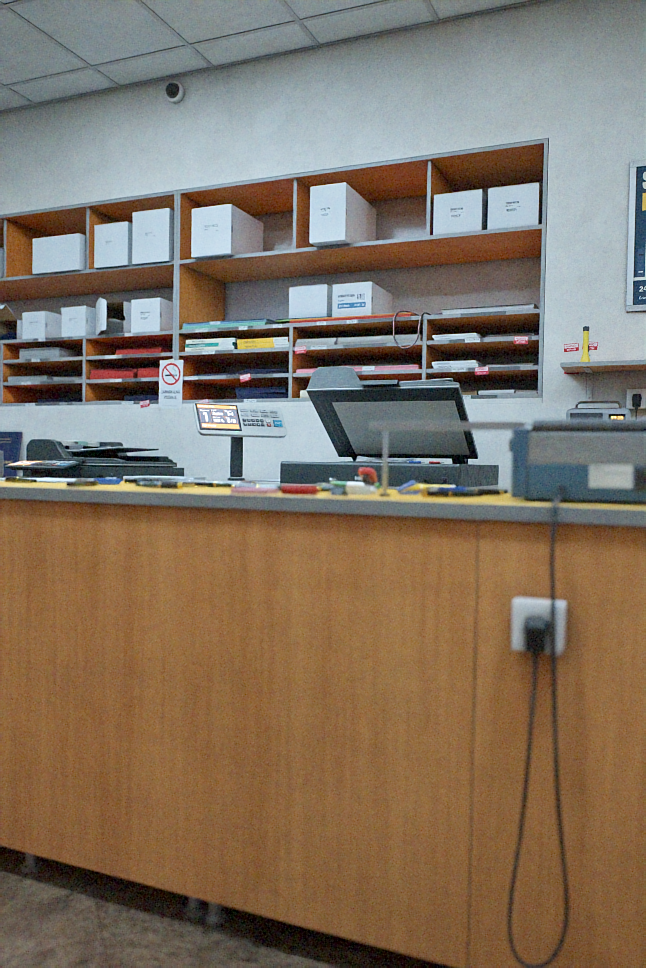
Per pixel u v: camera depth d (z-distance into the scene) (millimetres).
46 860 1909
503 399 3620
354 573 1475
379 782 1464
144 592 1660
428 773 1427
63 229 4982
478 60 3632
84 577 1720
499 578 1370
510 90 3578
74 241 4523
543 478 1415
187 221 4340
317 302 4096
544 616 1296
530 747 1280
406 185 4093
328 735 1502
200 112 4210
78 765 1737
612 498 1371
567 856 1335
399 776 1448
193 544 1610
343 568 1483
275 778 1548
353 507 1460
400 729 1446
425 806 1430
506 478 3621
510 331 4053
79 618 1728
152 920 1668
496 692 1376
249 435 3507
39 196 4647
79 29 3820
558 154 3503
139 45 3957
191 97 4230
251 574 1560
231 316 4714
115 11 3661
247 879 1577
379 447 3533
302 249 3995
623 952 1303
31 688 1785
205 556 1600
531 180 3990
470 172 3896
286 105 4014
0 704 1822
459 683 1401
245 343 4152
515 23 3564
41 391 5087
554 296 3522
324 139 3936
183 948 1574
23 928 1631
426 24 3714
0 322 4827
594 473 1381
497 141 3606
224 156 4159
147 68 4188
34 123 4650
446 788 1414
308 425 4002
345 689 1486
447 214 3713
